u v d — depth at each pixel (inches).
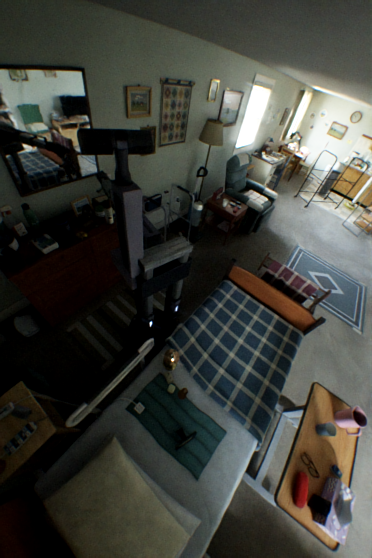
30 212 56.52
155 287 46.24
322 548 48.10
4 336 69.62
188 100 83.78
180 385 51.48
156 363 53.95
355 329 103.16
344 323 104.77
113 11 45.65
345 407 48.32
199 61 75.85
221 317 66.80
